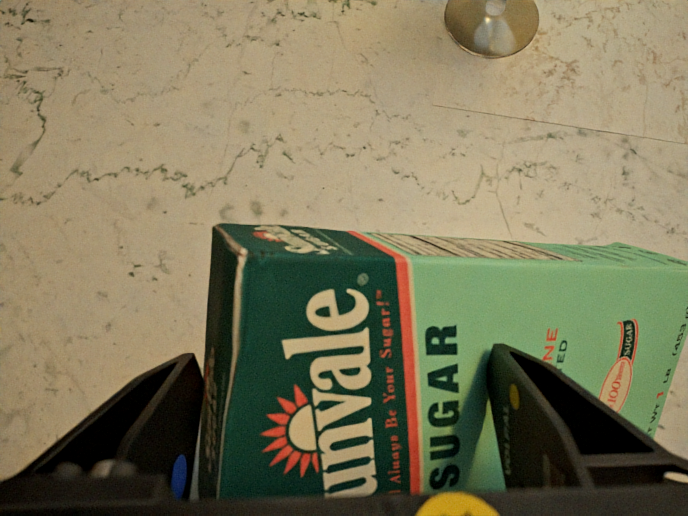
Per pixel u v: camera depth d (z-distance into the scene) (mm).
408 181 310
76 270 303
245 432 108
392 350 119
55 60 340
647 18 334
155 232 307
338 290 109
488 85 325
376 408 122
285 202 309
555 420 92
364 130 320
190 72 335
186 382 119
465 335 127
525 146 314
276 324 106
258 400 108
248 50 338
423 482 135
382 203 307
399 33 337
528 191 306
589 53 328
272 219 307
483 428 138
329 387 115
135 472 66
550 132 316
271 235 119
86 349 291
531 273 133
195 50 339
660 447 96
